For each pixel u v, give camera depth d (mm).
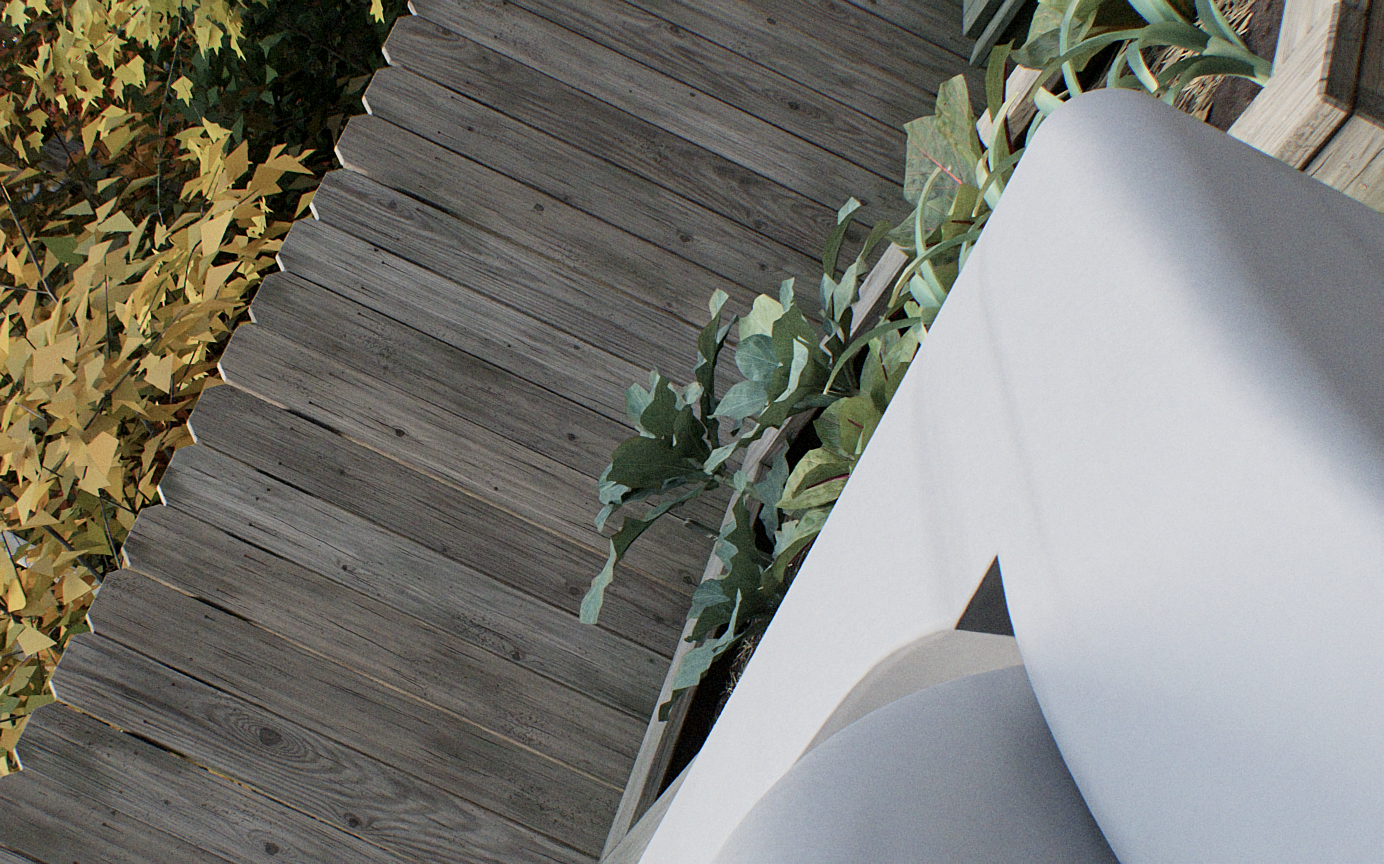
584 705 4663
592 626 4743
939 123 3705
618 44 5426
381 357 4898
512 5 5401
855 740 62
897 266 4211
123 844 4309
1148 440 61
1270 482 54
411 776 4517
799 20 5600
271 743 4466
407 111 5194
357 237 5024
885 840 55
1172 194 73
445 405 4885
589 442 4930
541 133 5258
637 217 5220
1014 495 71
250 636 4552
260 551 4638
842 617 87
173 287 7418
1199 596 56
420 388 4888
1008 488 72
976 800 57
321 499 4730
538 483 4857
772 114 5447
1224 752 53
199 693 4475
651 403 4195
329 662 4569
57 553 7612
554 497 4852
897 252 4266
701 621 4003
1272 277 65
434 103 5222
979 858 55
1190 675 55
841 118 5494
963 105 3653
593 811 4566
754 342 4032
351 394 4842
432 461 4819
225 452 4714
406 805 4478
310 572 4659
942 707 63
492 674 4644
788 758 85
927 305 3258
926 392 90
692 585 4840
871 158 5462
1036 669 62
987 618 72
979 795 58
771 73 5502
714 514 4928
